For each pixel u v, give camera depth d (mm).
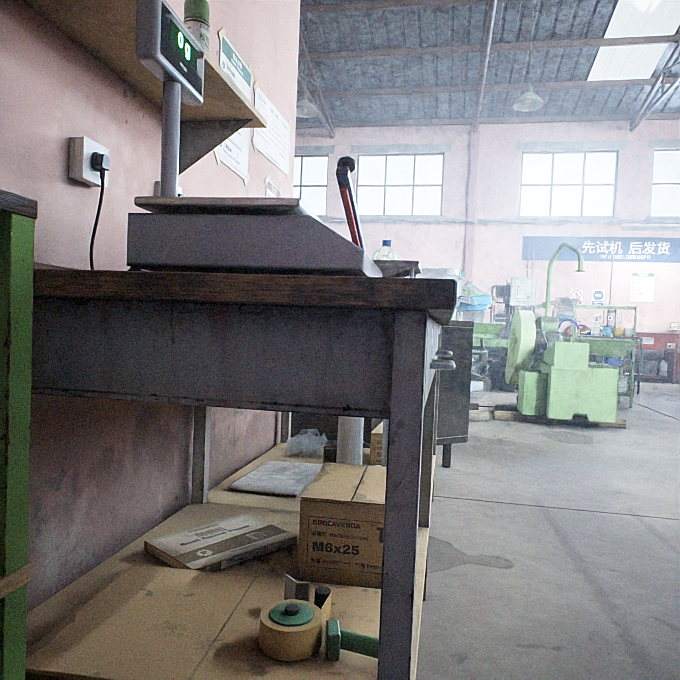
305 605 970
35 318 803
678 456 3822
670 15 8206
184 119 1596
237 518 1567
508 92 10263
